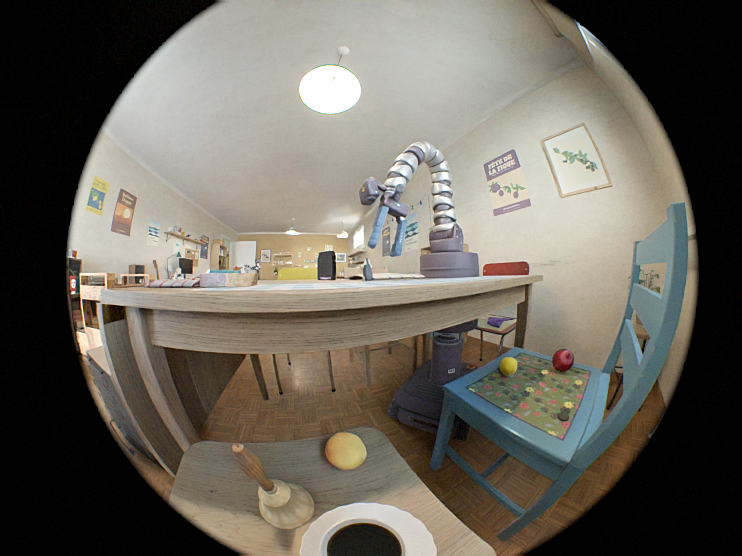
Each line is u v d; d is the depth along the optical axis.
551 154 0.757
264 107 1.007
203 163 1.403
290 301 0.192
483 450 0.408
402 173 0.556
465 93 0.995
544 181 0.887
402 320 0.319
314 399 0.846
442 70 0.787
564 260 0.826
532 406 0.229
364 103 1.237
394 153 2.143
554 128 0.645
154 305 0.101
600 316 0.538
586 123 0.380
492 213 1.421
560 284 0.857
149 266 1.156
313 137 1.669
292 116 1.251
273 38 0.334
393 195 0.533
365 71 0.848
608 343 0.442
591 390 0.164
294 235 6.198
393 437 0.580
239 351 0.200
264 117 1.138
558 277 0.874
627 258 0.363
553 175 0.801
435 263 0.706
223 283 0.233
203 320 0.176
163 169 0.994
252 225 4.711
